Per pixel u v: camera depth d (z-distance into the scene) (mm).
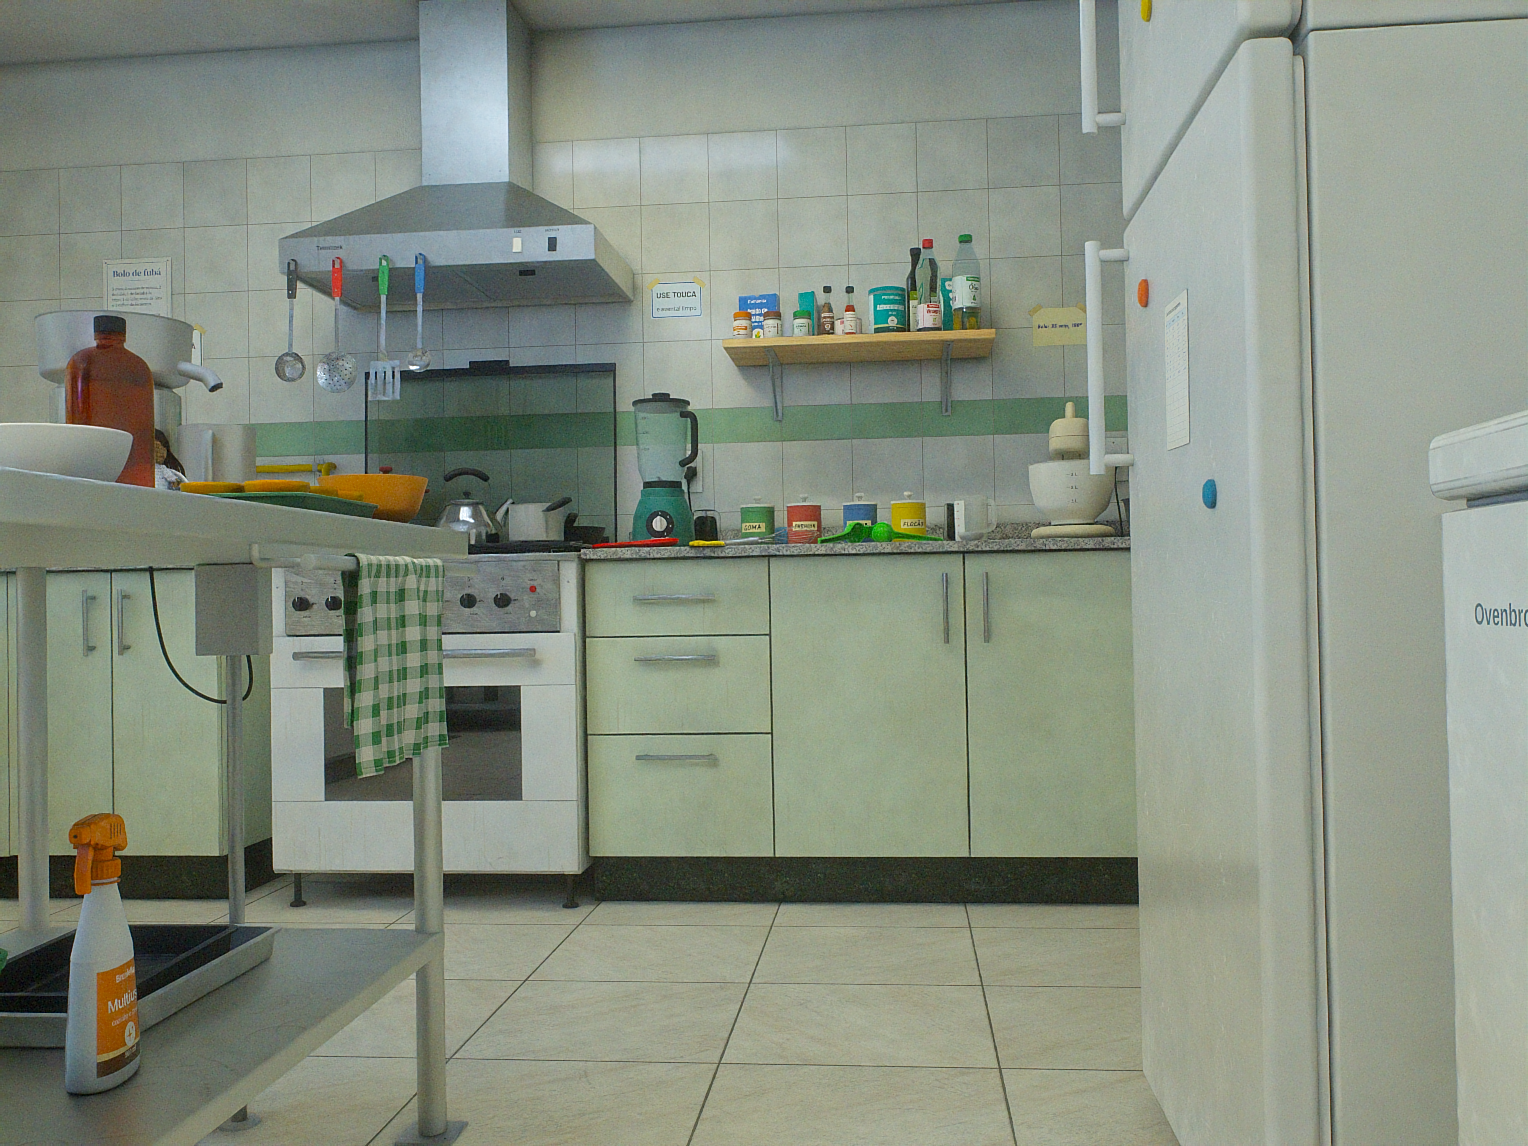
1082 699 3185
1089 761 3181
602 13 3834
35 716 1964
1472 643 1023
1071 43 3793
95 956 1299
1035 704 3196
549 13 3828
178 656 3418
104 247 4074
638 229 3905
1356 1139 1281
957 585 3219
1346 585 1289
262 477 4012
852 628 3243
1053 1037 2273
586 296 3904
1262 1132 1309
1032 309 3784
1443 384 1283
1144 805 1914
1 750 3464
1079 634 3188
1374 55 1294
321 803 3309
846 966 2729
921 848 3218
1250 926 1338
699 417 3878
